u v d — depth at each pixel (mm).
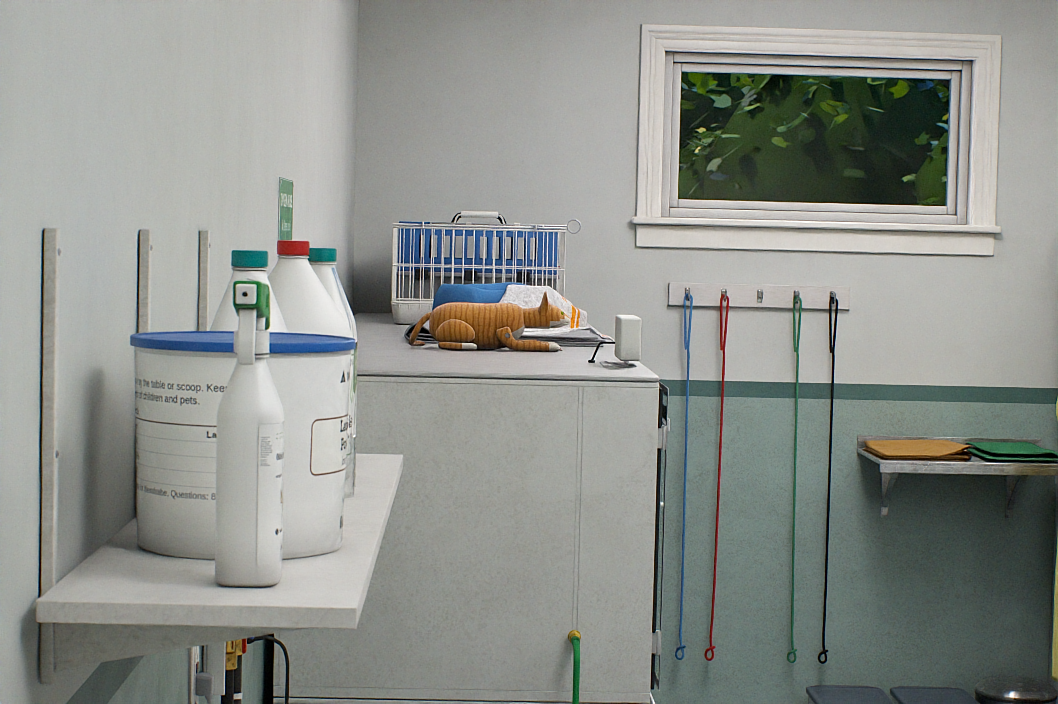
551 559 3674
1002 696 6125
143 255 2192
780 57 6316
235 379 1726
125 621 1645
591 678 3689
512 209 6279
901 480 6360
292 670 3673
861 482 6357
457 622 3676
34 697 1708
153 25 2262
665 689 6379
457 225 5447
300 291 2437
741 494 6349
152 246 2295
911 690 6297
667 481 6341
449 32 6242
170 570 1804
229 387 1727
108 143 2001
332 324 2437
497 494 3665
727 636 6374
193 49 2590
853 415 6344
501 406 3656
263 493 1720
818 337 6327
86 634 1724
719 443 6287
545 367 3836
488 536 3669
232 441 1716
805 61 6319
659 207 6290
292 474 1875
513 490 3665
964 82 6336
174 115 2440
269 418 1719
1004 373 6349
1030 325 6343
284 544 1877
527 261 5845
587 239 6290
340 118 5498
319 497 1900
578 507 3670
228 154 2991
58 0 1742
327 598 1687
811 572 6370
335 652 3674
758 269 6310
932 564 6378
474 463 3660
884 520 6366
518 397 3656
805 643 6382
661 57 6255
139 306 2196
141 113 2196
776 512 6356
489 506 3666
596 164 6278
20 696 1653
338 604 1661
